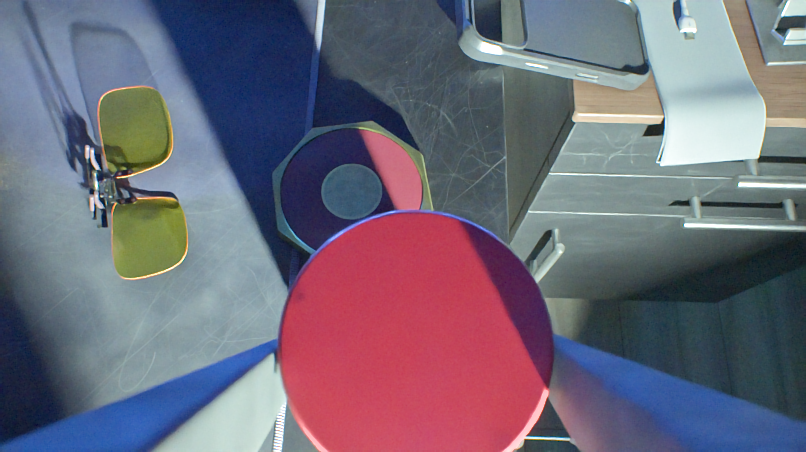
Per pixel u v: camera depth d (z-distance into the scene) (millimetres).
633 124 461
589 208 628
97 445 77
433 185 369
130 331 335
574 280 908
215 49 403
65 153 375
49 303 341
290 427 319
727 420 83
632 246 744
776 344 1065
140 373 327
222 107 387
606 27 431
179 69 397
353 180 361
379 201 356
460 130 383
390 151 368
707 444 75
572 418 132
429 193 363
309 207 353
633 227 679
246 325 336
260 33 408
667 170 536
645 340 1069
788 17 428
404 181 361
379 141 370
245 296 342
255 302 340
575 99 437
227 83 393
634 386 103
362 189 359
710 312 1086
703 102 430
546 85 563
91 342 333
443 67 401
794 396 1033
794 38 422
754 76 444
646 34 455
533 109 621
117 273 347
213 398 104
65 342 333
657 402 93
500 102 391
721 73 443
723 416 85
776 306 1090
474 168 374
